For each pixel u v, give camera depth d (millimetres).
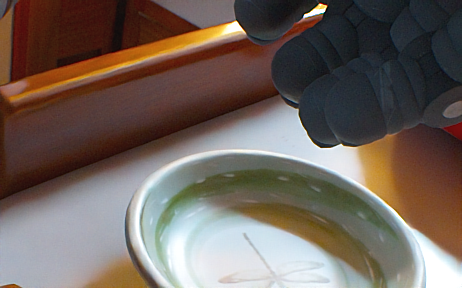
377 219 277
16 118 270
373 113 137
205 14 1545
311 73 169
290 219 285
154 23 1646
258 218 284
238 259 266
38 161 289
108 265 267
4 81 1616
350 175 333
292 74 170
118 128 311
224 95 348
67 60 1922
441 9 146
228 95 350
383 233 274
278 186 291
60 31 1668
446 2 145
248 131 346
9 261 260
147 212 258
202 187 282
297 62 169
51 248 269
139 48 311
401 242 266
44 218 280
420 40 138
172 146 327
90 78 289
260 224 282
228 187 287
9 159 279
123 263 269
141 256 236
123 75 298
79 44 1728
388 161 346
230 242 272
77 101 286
